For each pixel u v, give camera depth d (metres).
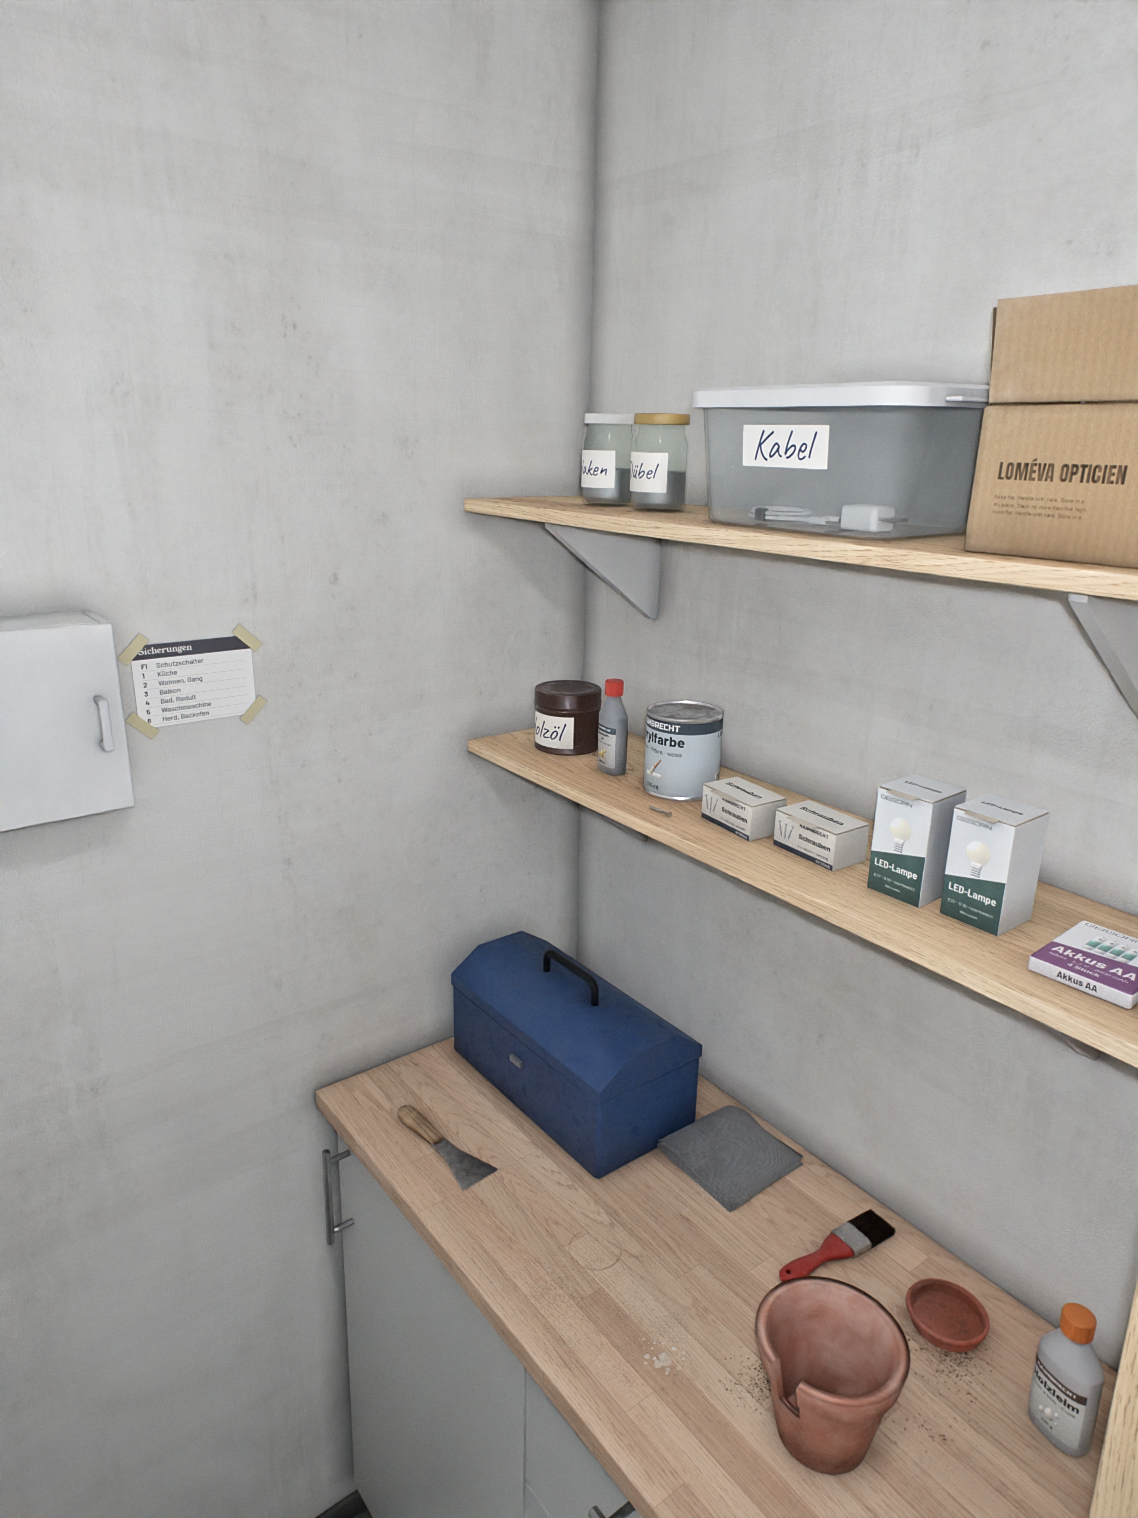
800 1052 1.435
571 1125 1.410
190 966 1.392
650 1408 1.073
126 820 1.287
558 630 1.630
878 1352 1.042
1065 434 0.801
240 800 1.373
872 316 1.146
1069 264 0.974
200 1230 1.511
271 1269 1.609
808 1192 1.375
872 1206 1.354
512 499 1.439
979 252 1.039
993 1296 1.222
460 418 1.427
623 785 1.366
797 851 1.148
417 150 1.297
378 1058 1.630
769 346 1.265
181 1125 1.447
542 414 1.508
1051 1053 1.129
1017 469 0.836
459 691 1.543
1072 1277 1.160
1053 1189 1.158
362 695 1.444
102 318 1.132
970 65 1.018
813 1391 0.961
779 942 1.430
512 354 1.452
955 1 1.020
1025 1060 1.155
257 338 1.236
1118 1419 0.689
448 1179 1.383
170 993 1.384
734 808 1.200
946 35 1.032
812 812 1.155
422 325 1.359
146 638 1.245
